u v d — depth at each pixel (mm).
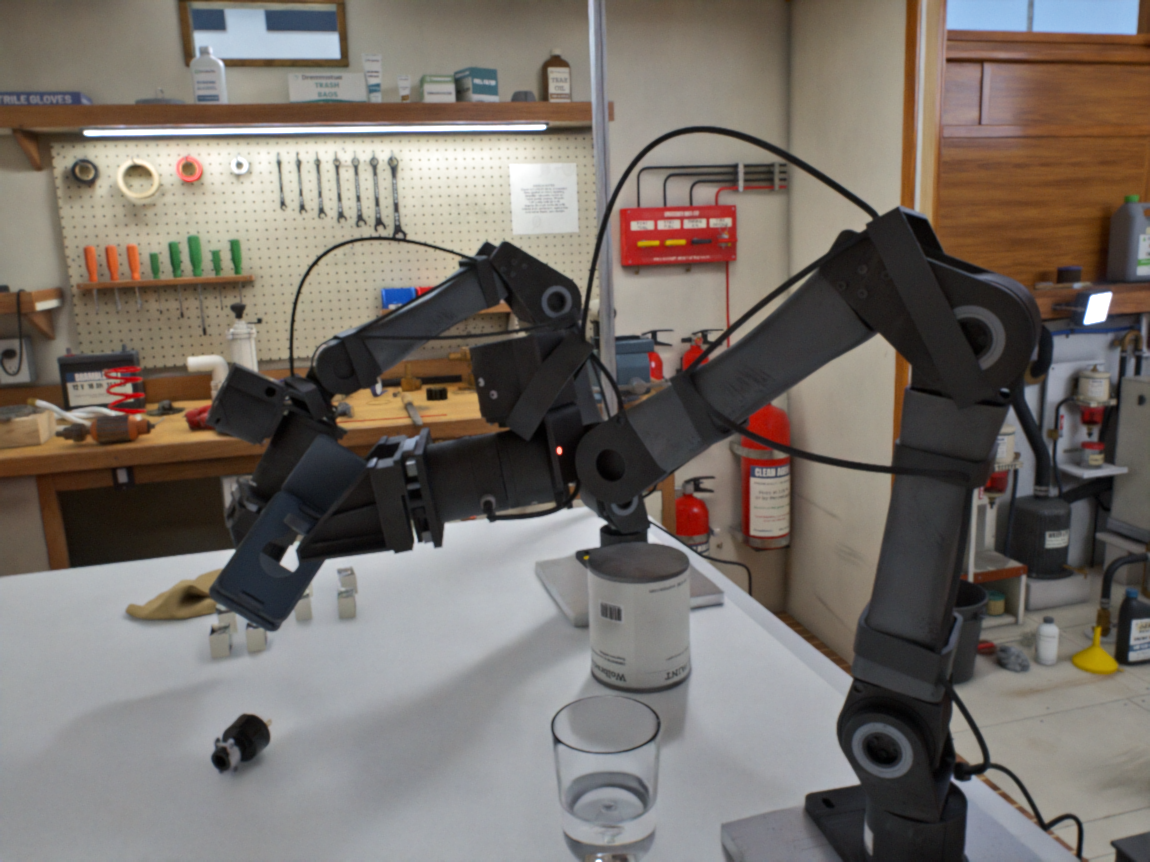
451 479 673
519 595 1175
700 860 665
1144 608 2612
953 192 2994
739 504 3016
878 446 2480
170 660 1025
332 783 778
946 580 544
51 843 711
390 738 846
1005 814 706
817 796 691
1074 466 3223
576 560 1247
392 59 2490
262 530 696
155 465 1984
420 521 694
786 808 694
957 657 2552
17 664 1029
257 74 2414
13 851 702
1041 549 3057
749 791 745
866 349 2497
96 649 1061
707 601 1113
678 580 904
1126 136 3120
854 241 508
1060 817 667
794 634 1037
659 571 905
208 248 2443
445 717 880
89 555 2527
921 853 575
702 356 576
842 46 2479
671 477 2296
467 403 2295
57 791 780
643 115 2691
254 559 691
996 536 3303
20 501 1932
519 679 951
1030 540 3070
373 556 1344
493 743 831
